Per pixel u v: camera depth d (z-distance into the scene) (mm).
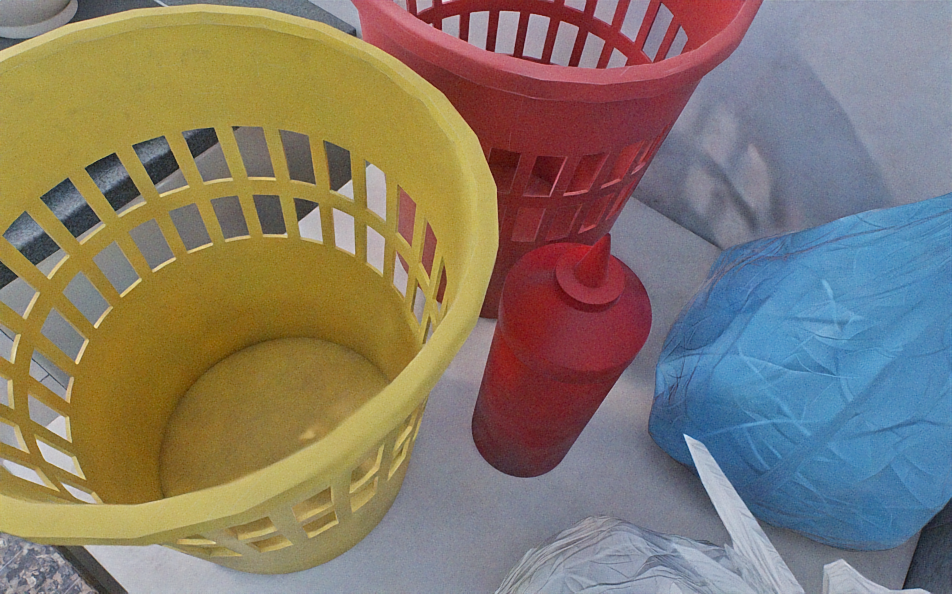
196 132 617
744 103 497
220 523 182
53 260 565
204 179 662
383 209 585
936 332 310
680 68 300
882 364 327
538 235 420
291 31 292
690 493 470
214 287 430
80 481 310
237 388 478
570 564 318
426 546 434
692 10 409
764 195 542
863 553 459
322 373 491
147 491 406
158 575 410
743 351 371
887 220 339
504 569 431
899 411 335
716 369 383
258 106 329
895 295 314
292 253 422
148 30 288
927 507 355
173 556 417
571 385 324
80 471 322
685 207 604
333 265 423
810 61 446
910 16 392
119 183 577
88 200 326
